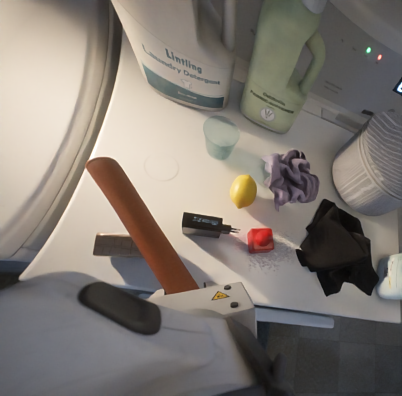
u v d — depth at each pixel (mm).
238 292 186
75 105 419
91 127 447
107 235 354
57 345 76
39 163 382
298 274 500
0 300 75
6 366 75
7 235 355
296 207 538
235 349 106
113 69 499
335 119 654
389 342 1643
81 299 81
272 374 93
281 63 401
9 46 415
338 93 626
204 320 119
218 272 439
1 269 603
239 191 440
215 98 477
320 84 608
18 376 76
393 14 546
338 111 666
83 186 391
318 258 500
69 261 362
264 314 587
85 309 78
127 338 80
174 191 443
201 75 424
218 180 482
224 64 413
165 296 180
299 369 1363
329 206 554
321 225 523
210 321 119
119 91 450
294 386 1330
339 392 1421
